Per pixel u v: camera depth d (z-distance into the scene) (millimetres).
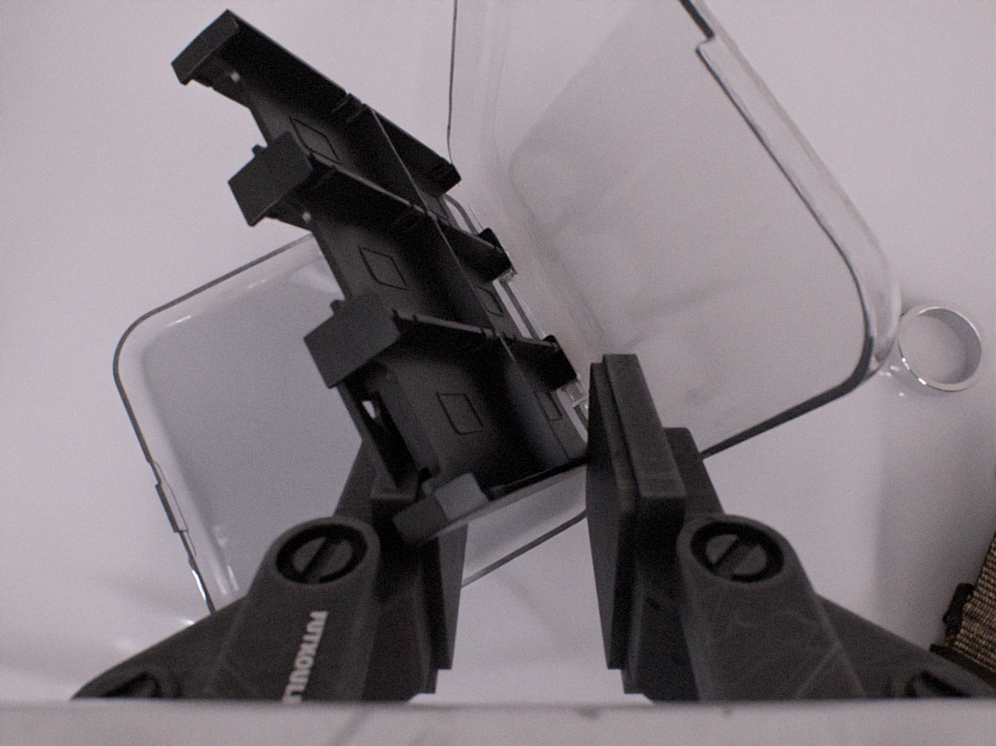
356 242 91
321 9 178
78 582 144
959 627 139
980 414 156
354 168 106
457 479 71
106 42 177
